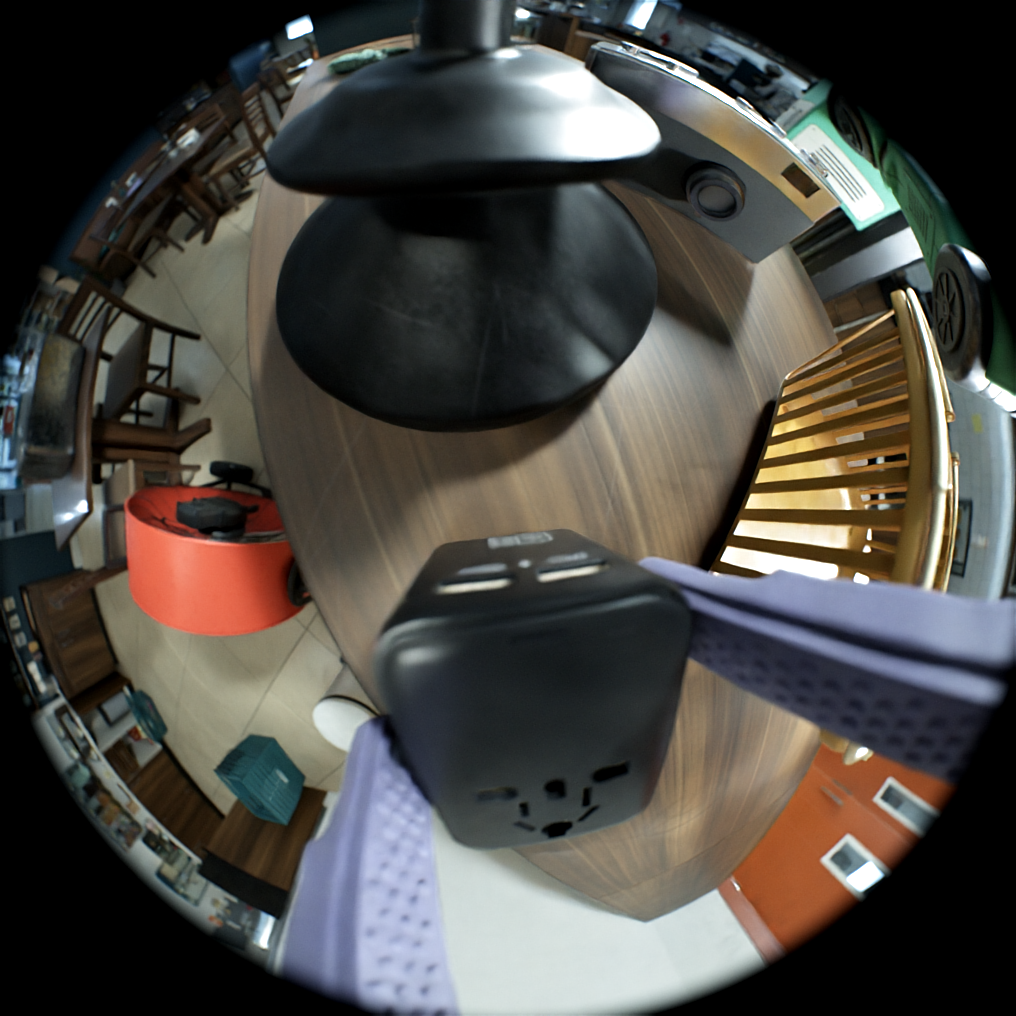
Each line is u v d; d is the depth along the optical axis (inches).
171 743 36.38
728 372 3.71
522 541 2.96
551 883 24.74
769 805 5.95
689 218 3.41
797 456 2.62
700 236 3.53
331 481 3.23
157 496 19.98
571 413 3.48
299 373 3.07
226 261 33.37
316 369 2.49
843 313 35.22
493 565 2.19
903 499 2.70
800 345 3.93
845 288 7.32
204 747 39.09
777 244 2.79
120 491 19.47
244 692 40.99
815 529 4.05
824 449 2.17
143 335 18.57
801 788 19.65
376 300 2.06
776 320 3.82
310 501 3.21
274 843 21.54
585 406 3.50
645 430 3.60
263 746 37.92
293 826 29.11
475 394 2.64
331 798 42.43
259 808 28.25
